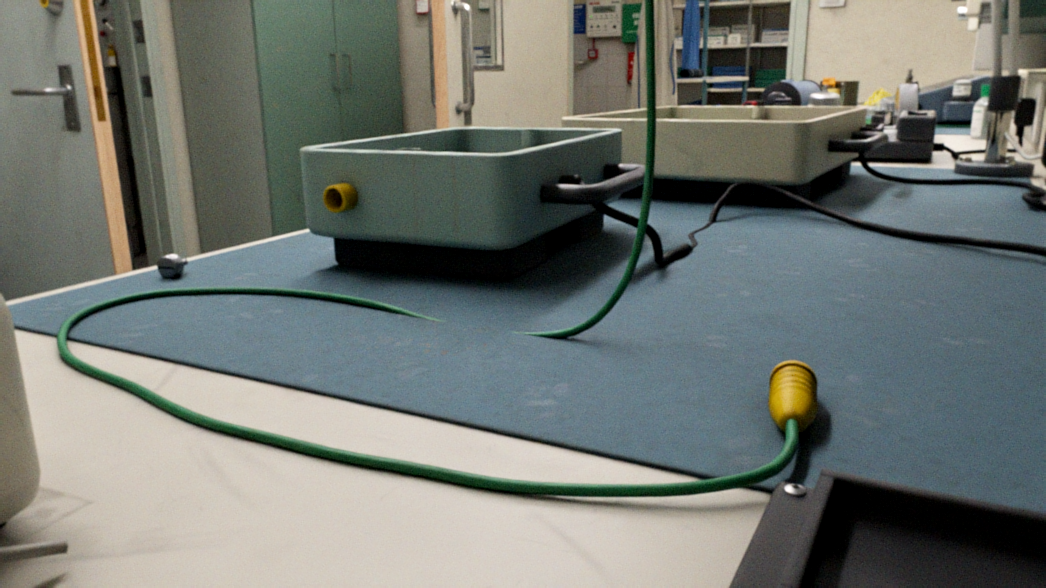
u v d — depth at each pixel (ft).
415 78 12.564
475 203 1.509
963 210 2.311
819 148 2.420
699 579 0.662
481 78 9.308
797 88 5.836
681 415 0.962
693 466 0.837
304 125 10.610
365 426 0.962
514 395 1.030
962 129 5.318
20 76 6.497
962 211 2.295
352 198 1.598
